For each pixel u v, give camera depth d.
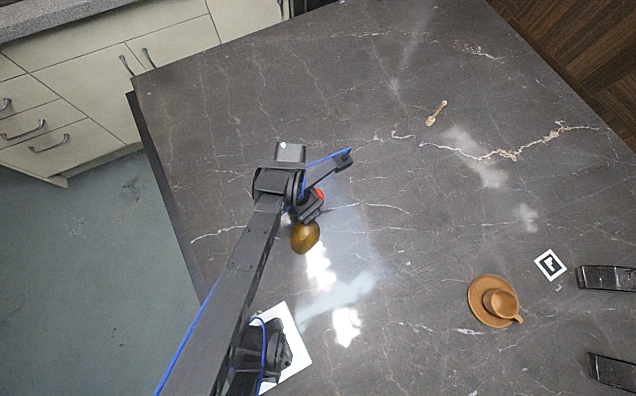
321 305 0.671
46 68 0.994
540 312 0.672
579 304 0.679
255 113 0.844
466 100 0.869
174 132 0.819
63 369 1.302
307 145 0.811
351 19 0.974
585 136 0.833
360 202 0.756
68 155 1.389
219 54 0.916
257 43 0.933
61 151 1.347
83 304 1.394
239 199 0.755
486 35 0.958
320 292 0.680
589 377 0.629
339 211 0.747
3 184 1.594
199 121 0.832
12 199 1.566
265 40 0.938
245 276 0.264
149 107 0.846
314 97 0.866
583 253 0.719
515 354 0.642
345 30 0.957
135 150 1.668
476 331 0.656
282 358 0.490
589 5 0.764
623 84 0.773
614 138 0.832
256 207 0.365
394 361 0.634
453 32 0.961
